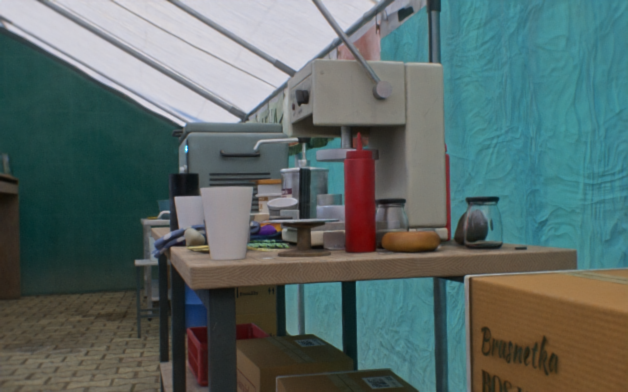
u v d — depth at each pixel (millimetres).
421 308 2569
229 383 1070
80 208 7736
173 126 8005
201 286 1032
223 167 2757
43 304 6895
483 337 911
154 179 7934
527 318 805
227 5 3712
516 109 1922
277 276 1062
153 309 5276
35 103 7620
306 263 1074
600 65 1591
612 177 1570
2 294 7301
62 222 7683
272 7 3395
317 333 4039
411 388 1498
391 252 1172
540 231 1800
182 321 2159
